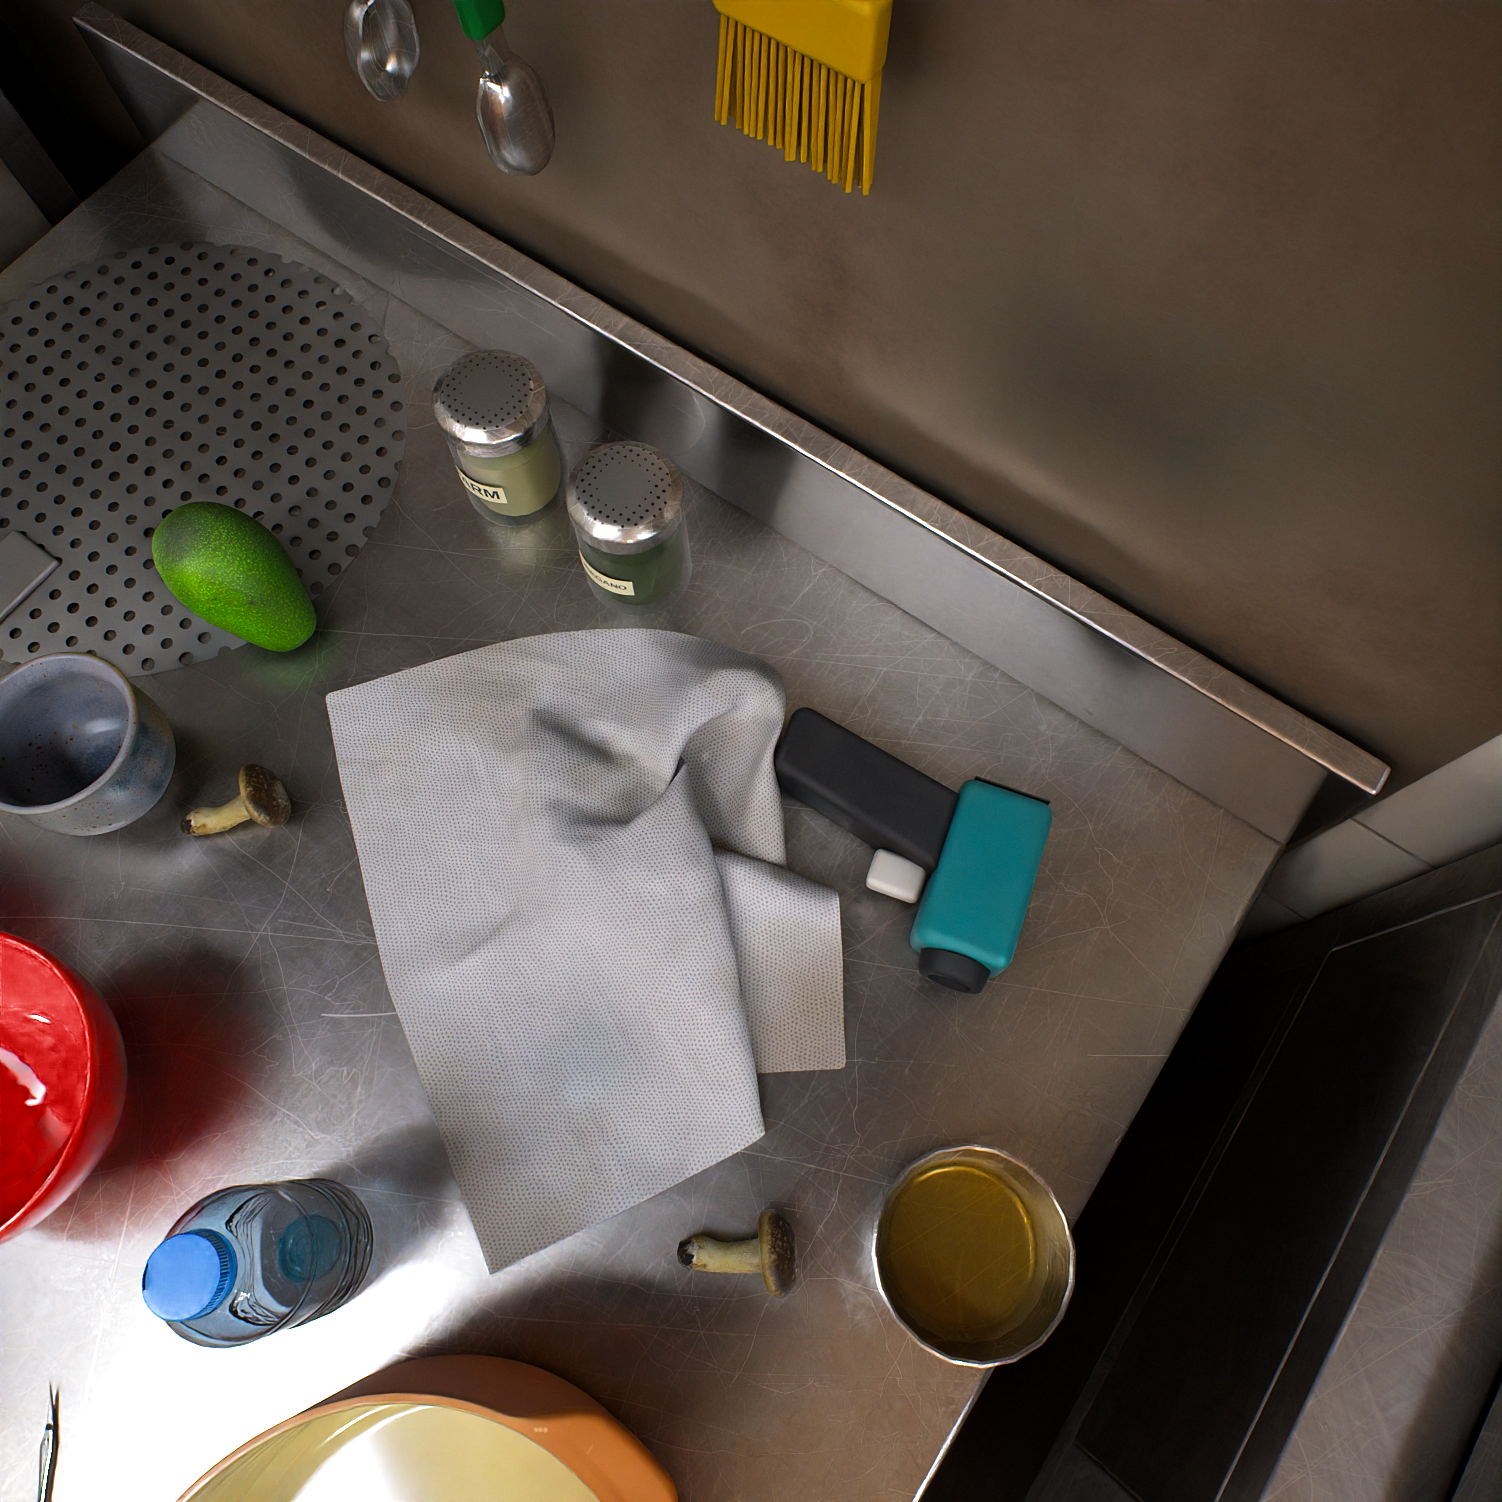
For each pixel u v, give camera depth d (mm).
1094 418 505
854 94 398
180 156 797
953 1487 701
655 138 533
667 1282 563
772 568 698
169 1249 439
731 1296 560
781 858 623
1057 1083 594
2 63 961
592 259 650
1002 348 505
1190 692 567
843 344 572
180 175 808
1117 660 585
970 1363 509
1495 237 339
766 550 702
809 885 607
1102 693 621
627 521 601
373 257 738
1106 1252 705
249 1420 543
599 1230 571
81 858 638
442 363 751
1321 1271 457
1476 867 552
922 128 434
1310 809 587
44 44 876
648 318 665
